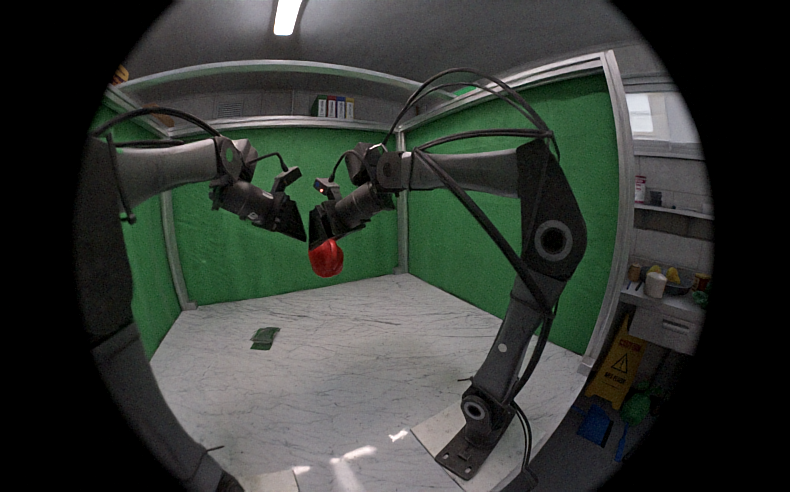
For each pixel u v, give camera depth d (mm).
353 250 1099
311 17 770
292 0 556
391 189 391
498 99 593
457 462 232
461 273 876
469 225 811
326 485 201
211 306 760
